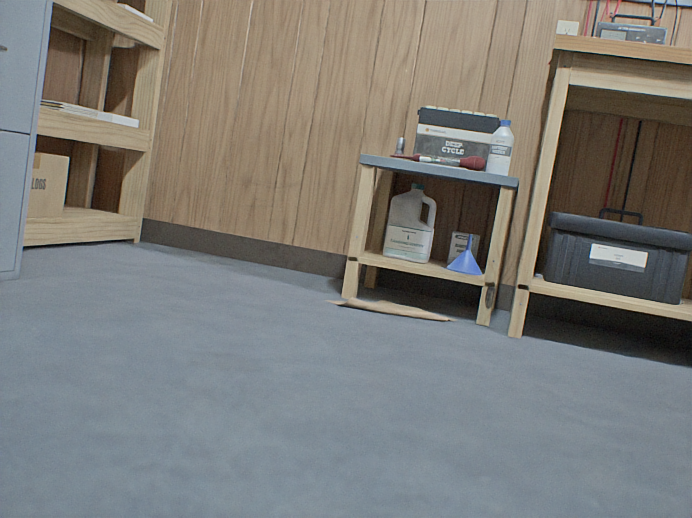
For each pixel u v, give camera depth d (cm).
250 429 108.5
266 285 245.8
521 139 273.6
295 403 124.3
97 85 300.7
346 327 196.6
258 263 298.4
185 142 303.1
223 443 101.4
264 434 107.4
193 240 304.1
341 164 289.1
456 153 253.7
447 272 240.4
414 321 222.8
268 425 111.4
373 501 90.5
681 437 142.1
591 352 219.0
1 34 168.9
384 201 277.5
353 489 93.1
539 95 271.3
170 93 303.3
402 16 280.8
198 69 300.1
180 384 124.4
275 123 294.2
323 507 86.6
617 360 212.9
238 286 234.5
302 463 98.9
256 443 103.3
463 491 98.2
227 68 297.3
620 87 212.4
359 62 285.4
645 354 231.1
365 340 184.0
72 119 246.1
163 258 269.6
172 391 120.1
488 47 274.5
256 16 293.5
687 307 229.6
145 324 163.1
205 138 301.0
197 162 302.4
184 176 304.0
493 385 159.1
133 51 306.0
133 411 108.1
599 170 268.2
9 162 179.1
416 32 280.0
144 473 88.0
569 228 234.1
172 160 304.8
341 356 163.0
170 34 301.9
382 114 284.5
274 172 295.4
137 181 299.1
